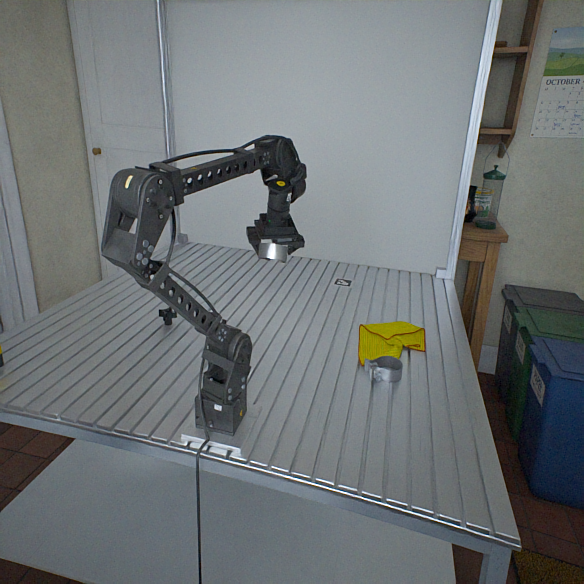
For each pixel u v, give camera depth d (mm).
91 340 1350
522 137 2348
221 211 2201
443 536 852
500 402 2472
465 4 1686
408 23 1750
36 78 2094
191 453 963
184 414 1050
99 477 1568
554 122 2292
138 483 1546
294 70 1915
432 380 1223
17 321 2159
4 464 1953
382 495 876
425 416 1081
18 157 2038
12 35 1967
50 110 2182
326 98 1910
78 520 1418
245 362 984
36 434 2116
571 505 1865
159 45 2012
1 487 1850
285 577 1267
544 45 2220
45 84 2143
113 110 2325
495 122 2362
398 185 1928
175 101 2106
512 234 2491
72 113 2314
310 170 2017
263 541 1361
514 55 2176
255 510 1458
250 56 1951
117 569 1279
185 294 810
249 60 1957
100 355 1275
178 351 1307
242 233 2203
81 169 2407
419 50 1765
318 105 1927
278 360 1305
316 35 1853
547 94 2268
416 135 1852
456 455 969
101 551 1327
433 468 948
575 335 1986
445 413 1095
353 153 1942
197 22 1975
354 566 1305
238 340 959
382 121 1873
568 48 2198
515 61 2268
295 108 1958
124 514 1436
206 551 1328
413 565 1319
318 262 2100
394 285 1855
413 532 1415
